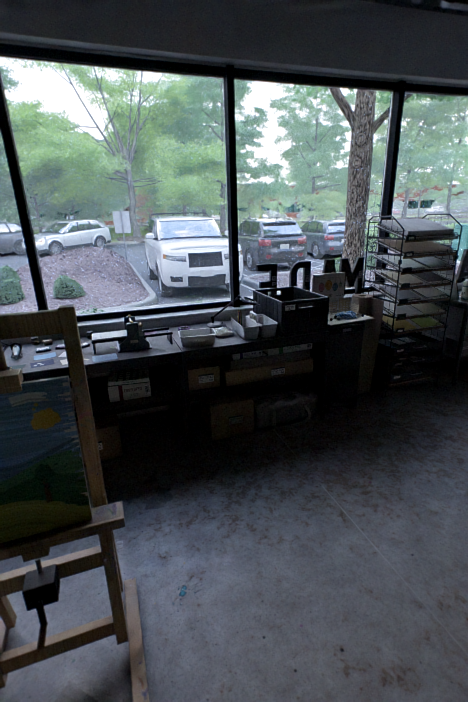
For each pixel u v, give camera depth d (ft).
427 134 117.023
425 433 10.301
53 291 27.581
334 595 6.025
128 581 6.185
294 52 10.081
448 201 118.317
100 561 4.809
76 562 4.700
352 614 5.741
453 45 11.468
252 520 7.523
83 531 4.059
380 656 5.207
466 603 5.874
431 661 5.144
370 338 12.066
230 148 10.427
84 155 66.352
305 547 6.889
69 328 3.847
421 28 11.003
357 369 11.277
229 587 6.195
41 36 8.341
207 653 5.290
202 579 6.344
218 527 7.379
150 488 8.494
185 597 6.058
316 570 6.446
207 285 29.894
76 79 79.548
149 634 5.549
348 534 7.142
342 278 12.557
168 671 5.102
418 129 110.960
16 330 3.711
